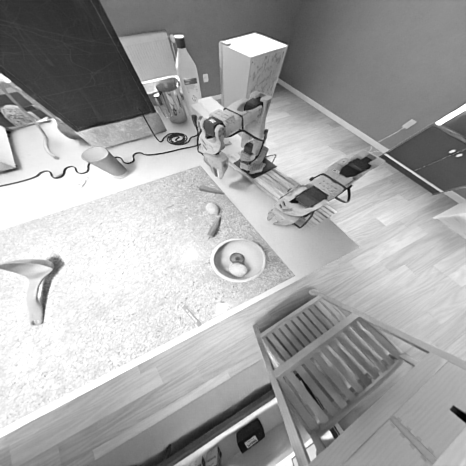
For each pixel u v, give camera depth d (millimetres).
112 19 1185
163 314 369
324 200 172
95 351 339
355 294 1194
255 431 793
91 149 440
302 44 1798
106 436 878
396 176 1662
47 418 902
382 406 415
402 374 1008
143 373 988
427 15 1095
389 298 1187
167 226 459
